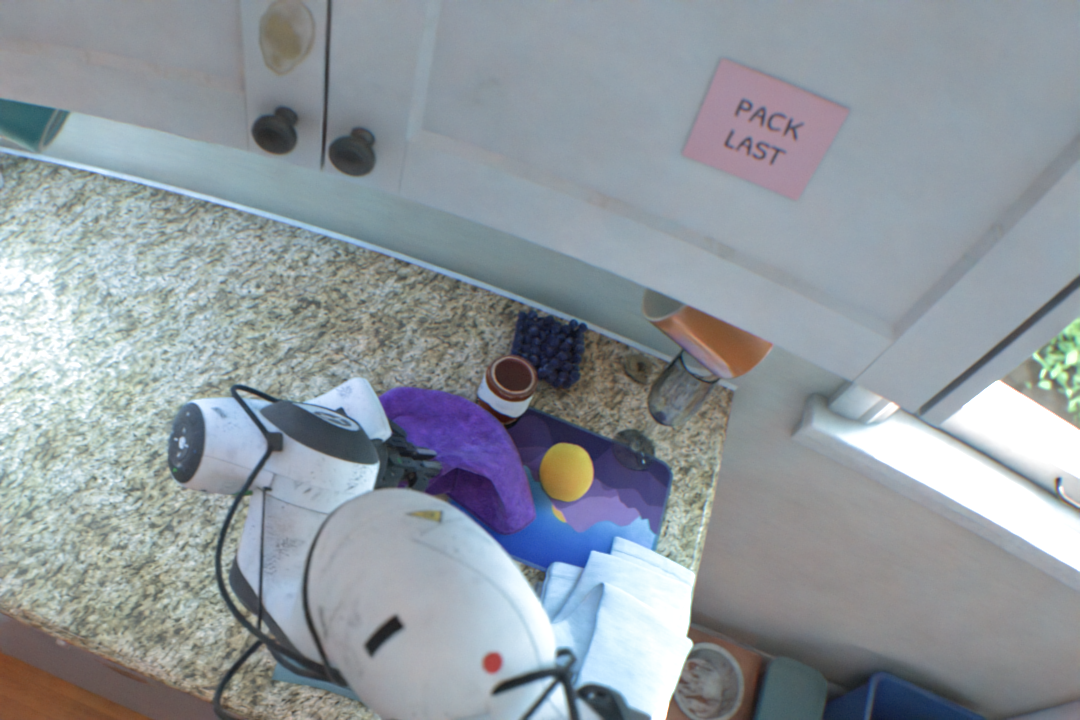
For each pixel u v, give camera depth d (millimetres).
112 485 1000
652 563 967
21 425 1025
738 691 1642
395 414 1010
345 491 669
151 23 494
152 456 1011
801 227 442
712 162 431
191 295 1080
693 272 514
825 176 400
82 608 956
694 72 382
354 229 1085
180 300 1078
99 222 1120
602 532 983
